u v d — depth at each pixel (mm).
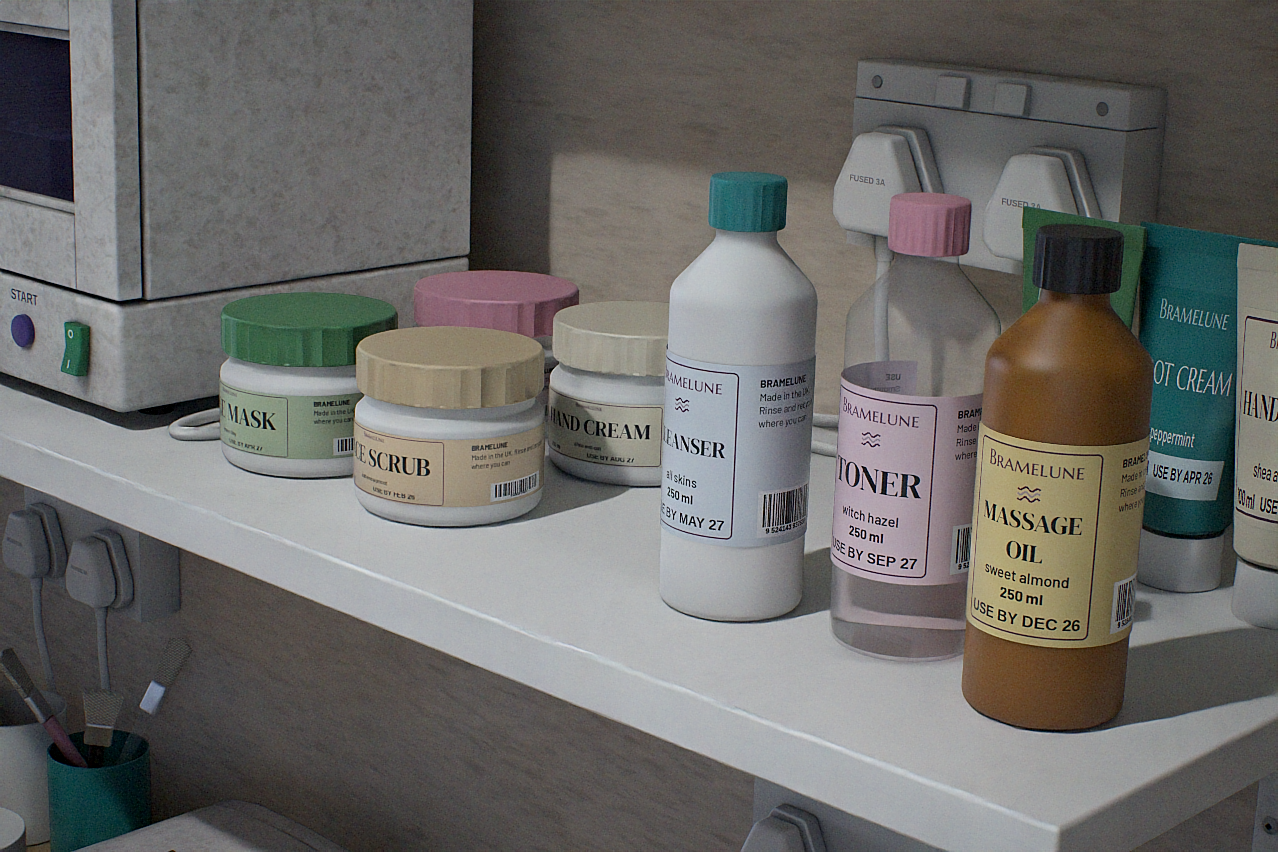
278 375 973
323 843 1336
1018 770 695
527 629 806
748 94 1125
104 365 1043
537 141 1236
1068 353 698
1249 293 828
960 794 678
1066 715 723
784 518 813
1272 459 820
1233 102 940
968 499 771
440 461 909
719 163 1146
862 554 778
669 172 1171
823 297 1112
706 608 817
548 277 1092
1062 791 681
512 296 1044
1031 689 722
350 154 1110
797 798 1132
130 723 1628
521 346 941
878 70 1024
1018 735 723
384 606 860
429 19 1130
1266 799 973
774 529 811
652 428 978
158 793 1617
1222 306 847
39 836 1545
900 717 735
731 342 791
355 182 1115
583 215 1220
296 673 1474
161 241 1038
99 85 1009
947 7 1033
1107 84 958
